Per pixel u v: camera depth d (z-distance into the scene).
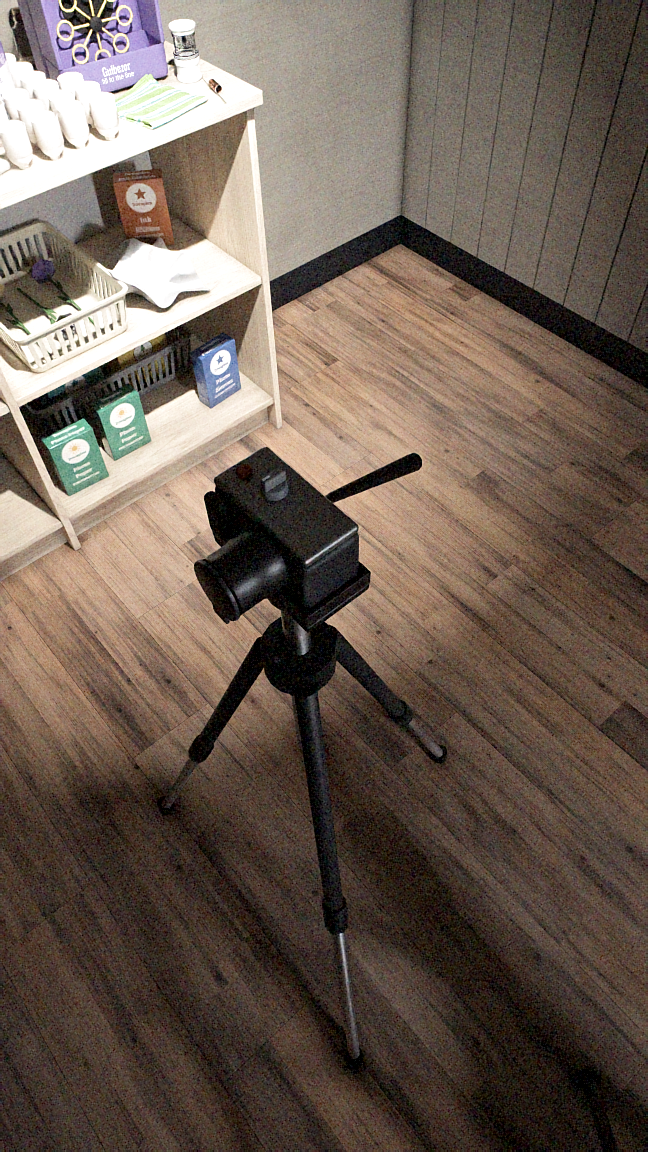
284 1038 1.295
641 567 1.842
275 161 2.134
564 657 1.705
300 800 1.533
